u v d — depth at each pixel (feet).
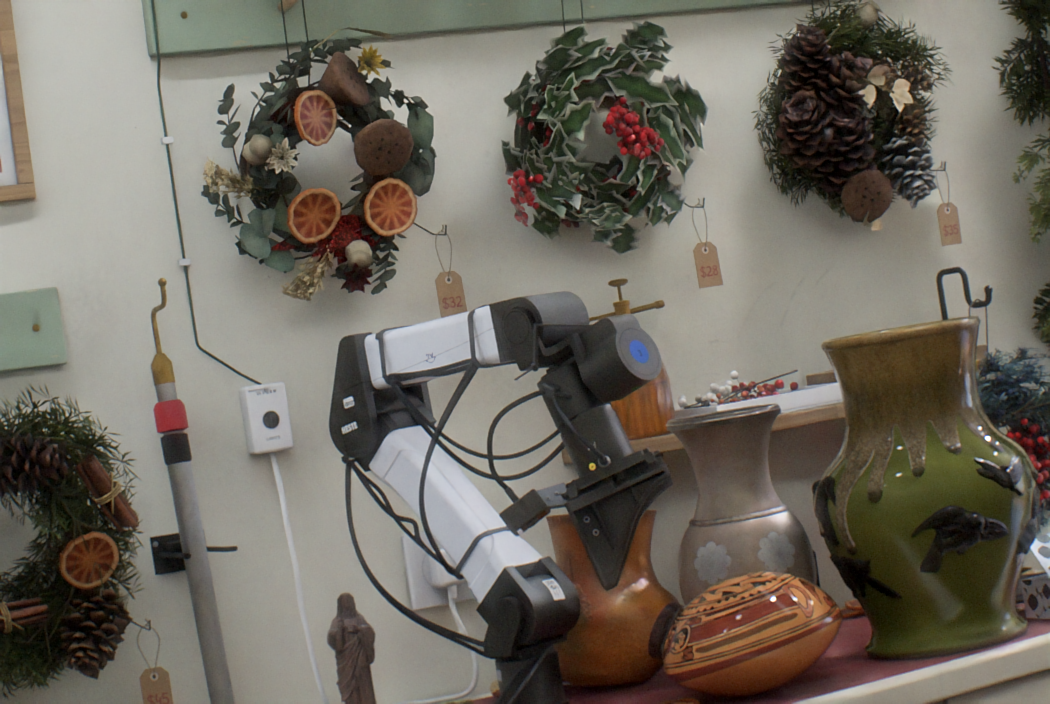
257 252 8.522
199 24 8.700
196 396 8.509
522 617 7.695
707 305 9.487
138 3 8.675
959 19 10.286
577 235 9.289
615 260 9.342
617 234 9.210
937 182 9.875
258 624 8.455
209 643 8.140
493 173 9.178
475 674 8.664
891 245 9.924
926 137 9.874
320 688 8.247
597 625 8.172
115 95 8.576
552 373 7.633
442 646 8.745
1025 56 10.199
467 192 9.116
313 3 8.910
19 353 8.196
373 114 8.703
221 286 8.624
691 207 9.406
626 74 9.186
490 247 9.118
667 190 9.301
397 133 8.604
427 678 8.697
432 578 8.720
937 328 7.943
